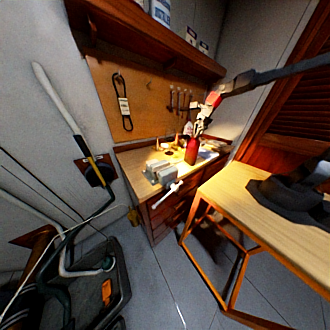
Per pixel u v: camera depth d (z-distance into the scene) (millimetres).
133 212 565
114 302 583
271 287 686
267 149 820
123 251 832
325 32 491
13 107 359
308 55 545
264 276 731
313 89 570
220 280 707
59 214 649
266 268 769
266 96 678
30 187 495
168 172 331
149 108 679
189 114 929
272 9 552
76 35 370
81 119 493
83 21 325
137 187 389
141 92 597
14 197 461
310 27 480
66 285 636
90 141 562
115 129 604
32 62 337
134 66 515
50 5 315
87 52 397
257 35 624
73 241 830
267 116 751
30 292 446
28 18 303
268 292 666
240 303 624
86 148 471
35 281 480
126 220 1064
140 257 802
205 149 781
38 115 403
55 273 710
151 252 833
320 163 238
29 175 471
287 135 714
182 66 627
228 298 640
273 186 315
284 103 672
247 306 615
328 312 606
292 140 690
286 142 716
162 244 885
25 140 413
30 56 334
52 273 710
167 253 830
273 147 783
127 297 555
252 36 642
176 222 851
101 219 915
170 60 543
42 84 352
